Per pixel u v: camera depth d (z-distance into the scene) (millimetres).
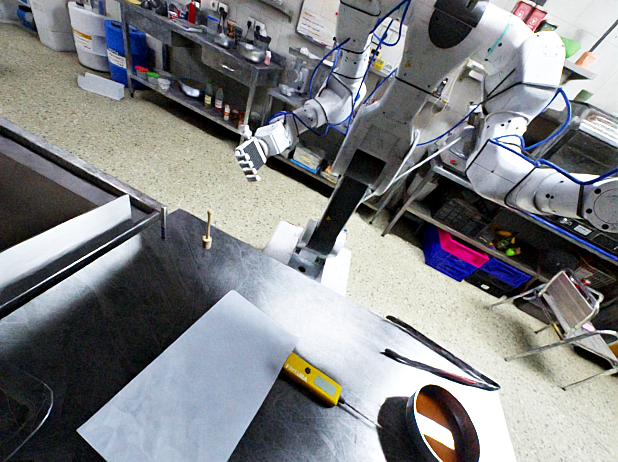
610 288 2315
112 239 516
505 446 492
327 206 1048
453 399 472
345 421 422
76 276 433
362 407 448
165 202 1860
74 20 2651
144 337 405
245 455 347
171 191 1966
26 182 530
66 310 393
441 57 637
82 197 553
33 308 380
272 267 605
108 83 2660
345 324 562
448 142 2216
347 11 638
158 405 350
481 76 1965
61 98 2322
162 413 346
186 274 510
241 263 580
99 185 633
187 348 414
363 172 891
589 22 1835
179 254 538
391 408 465
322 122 894
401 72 680
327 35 2363
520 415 1640
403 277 2243
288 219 2246
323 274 1382
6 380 304
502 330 2209
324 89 895
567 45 1753
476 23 578
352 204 1004
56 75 2575
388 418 451
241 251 606
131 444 315
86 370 351
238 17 2533
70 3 2618
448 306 2178
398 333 598
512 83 605
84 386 339
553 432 1638
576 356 2327
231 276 545
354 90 841
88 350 367
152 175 2019
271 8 2404
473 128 2038
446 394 477
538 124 1954
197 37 2208
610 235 1925
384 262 2301
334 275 1407
